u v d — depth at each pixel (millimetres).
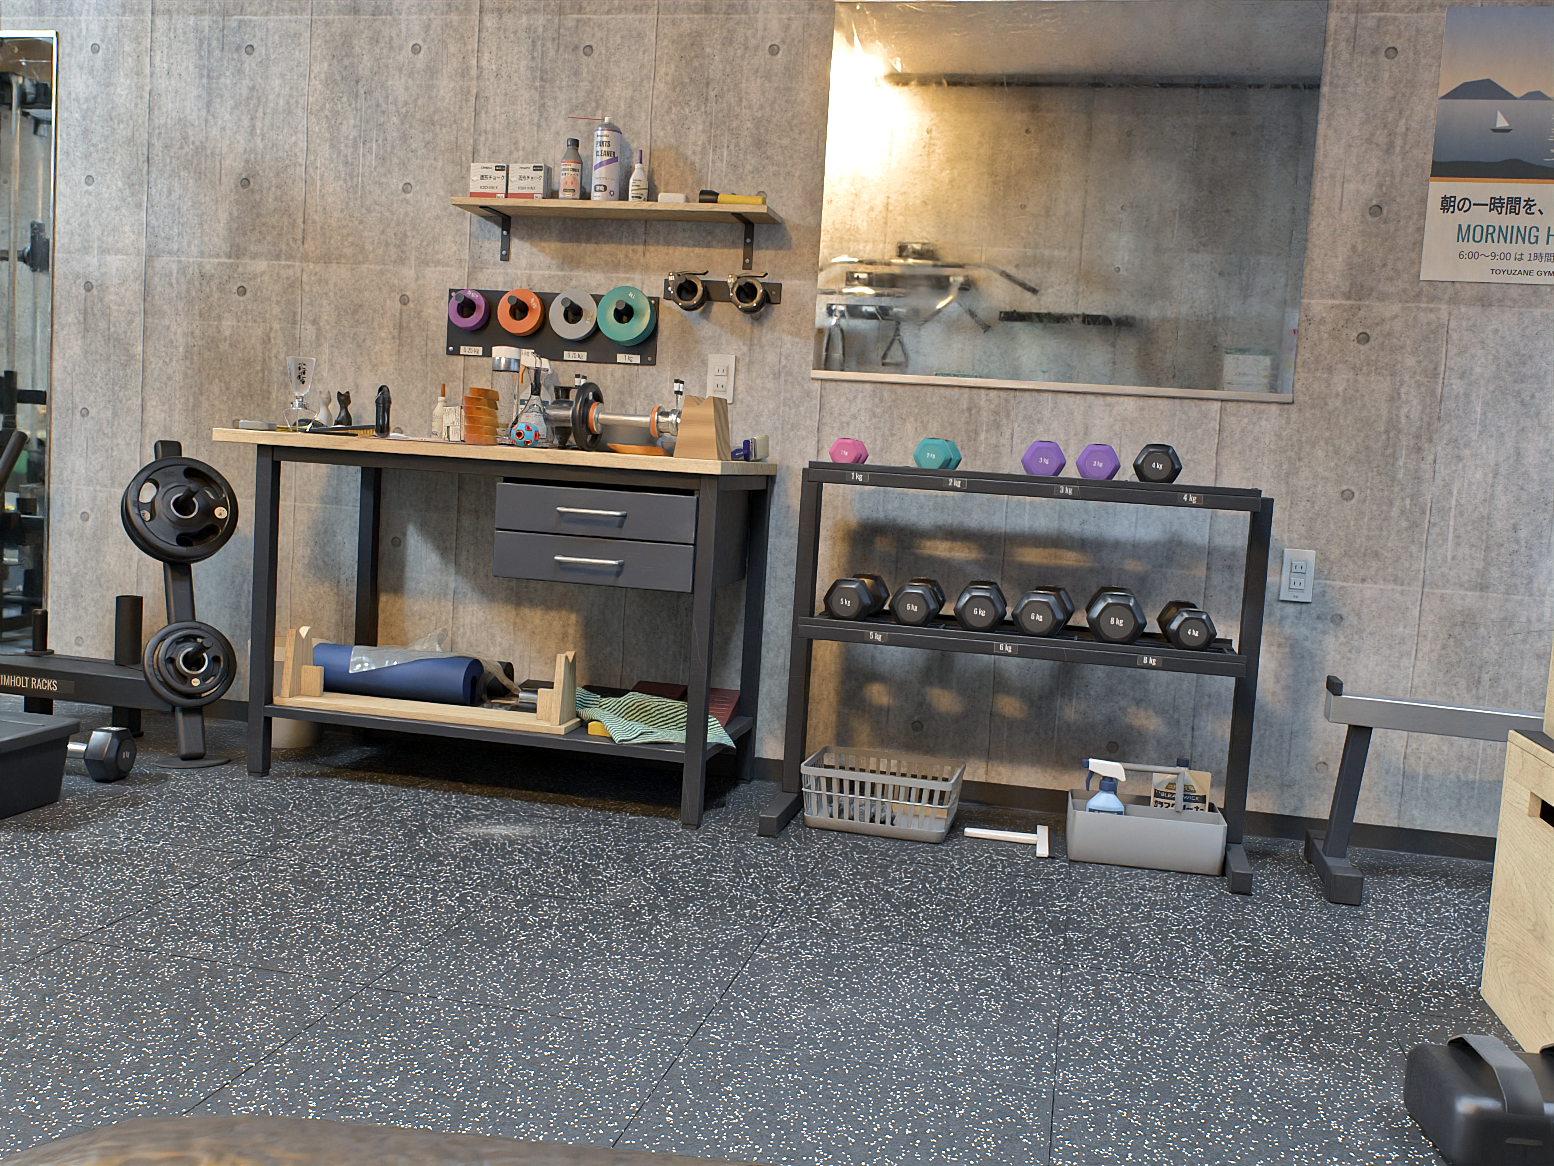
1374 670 3247
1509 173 3113
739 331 3509
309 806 3064
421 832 2919
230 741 3640
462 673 3381
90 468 3927
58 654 3664
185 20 3772
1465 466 3177
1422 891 2954
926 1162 1669
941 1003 2168
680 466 2995
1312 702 3281
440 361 3684
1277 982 2354
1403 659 3232
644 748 3079
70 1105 1675
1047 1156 1703
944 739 3470
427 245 3669
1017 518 3396
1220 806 3341
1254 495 2869
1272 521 3272
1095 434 3344
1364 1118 1861
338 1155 98
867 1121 1764
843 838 3081
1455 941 2633
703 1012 2075
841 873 2818
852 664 3506
